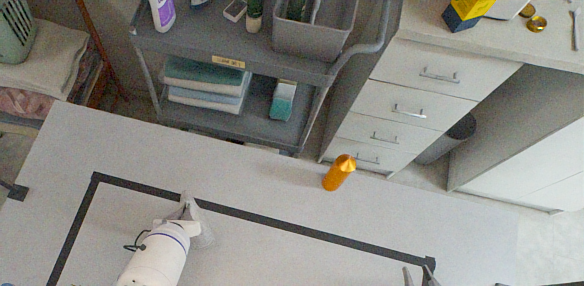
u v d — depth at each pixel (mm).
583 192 1425
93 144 1013
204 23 933
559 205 1561
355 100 1250
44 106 1379
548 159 1288
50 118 1037
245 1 953
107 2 1316
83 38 1368
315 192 969
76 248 928
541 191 1493
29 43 1301
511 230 936
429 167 1766
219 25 931
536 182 1441
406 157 1507
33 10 1457
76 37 1370
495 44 910
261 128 1258
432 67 1032
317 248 925
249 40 917
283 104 1189
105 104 1876
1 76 1314
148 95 1834
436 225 941
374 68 1090
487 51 924
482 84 1045
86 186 977
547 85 1241
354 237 933
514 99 1398
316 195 966
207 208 957
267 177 982
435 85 1093
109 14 1371
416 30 923
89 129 1027
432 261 914
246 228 941
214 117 1271
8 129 1557
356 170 1763
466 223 942
